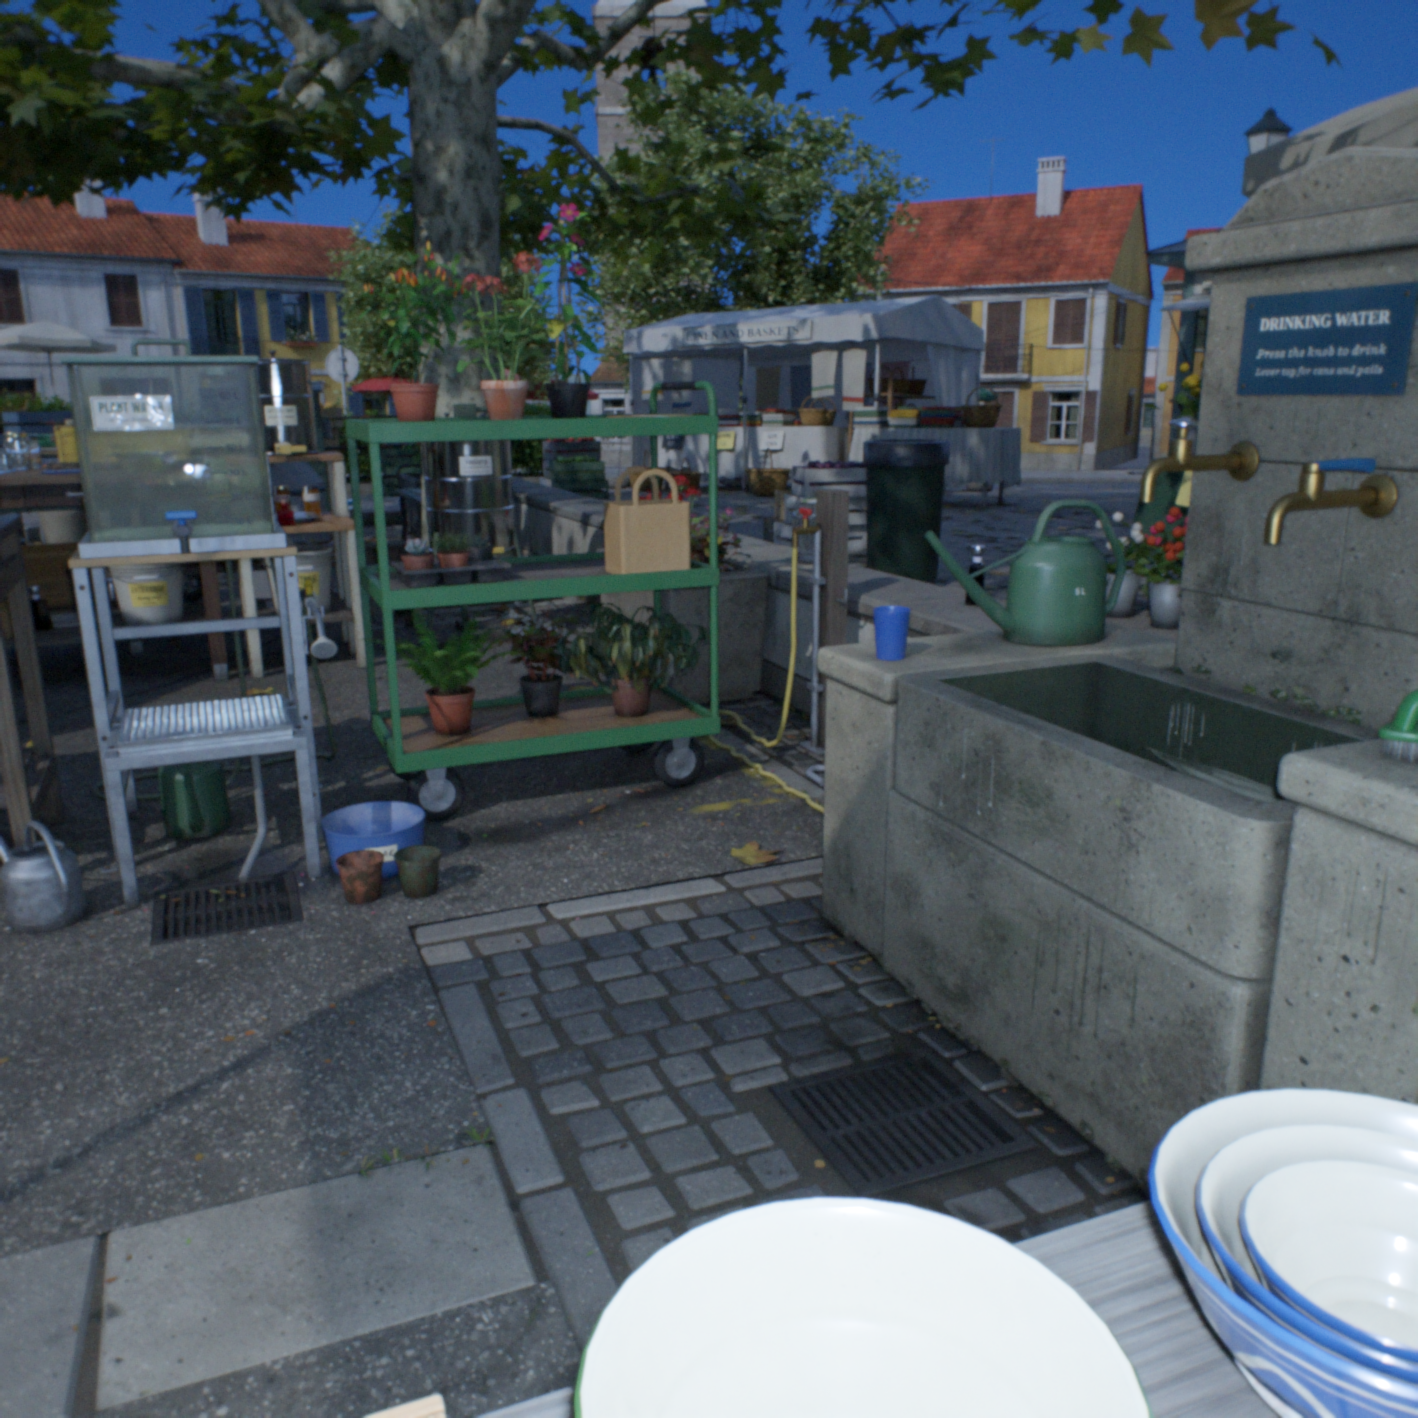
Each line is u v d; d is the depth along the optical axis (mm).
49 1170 1850
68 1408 1420
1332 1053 1446
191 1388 1441
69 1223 1731
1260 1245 469
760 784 3615
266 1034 2236
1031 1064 1995
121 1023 2281
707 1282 455
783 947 2578
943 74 4735
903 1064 2115
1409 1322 485
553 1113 1994
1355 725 1921
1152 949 1695
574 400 3416
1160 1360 498
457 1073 2101
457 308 6542
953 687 2192
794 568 3774
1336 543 1929
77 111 5081
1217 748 2122
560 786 3618
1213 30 3968
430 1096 2033
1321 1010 1454
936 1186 1802
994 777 2003
